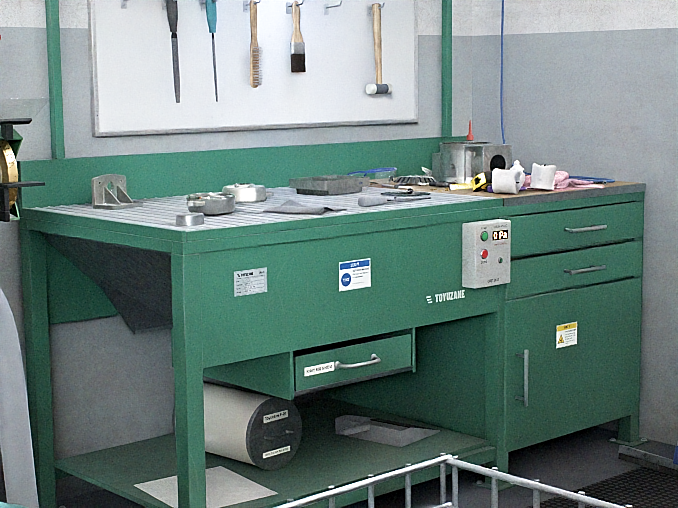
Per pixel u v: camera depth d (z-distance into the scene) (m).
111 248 3.281
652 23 4.113
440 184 4.022
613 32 4.227
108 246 3.280
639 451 3.969
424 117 4.567
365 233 3.342
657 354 4.227
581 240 3.930
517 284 3.749
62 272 3.600
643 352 4.268
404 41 4.441
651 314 4.229
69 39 3.598
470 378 3.841
